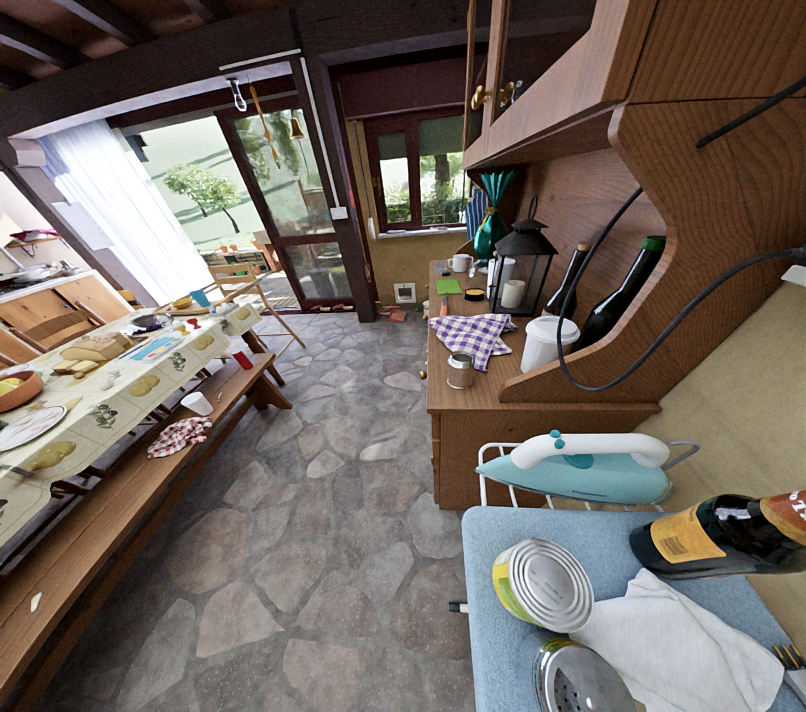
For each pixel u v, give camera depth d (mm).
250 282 1758
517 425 509
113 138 1816
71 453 694
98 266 2346
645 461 327
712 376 348
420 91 1564
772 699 184
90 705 638
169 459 905
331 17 1176
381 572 901
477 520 342
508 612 262
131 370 924
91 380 890
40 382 829
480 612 264
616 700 159
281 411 1646
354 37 1225
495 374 539
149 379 923
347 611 816
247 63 1307
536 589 212
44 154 1803
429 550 948
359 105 1633
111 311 2346
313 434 1465
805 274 219
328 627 785
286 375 1978
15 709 486
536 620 196
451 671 688
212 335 1207
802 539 156
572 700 162
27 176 1805
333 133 1530
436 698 646
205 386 1266
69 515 745
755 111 154
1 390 750
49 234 2301
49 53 1225
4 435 663
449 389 512
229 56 1292
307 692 668
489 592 278
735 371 319
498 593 267
